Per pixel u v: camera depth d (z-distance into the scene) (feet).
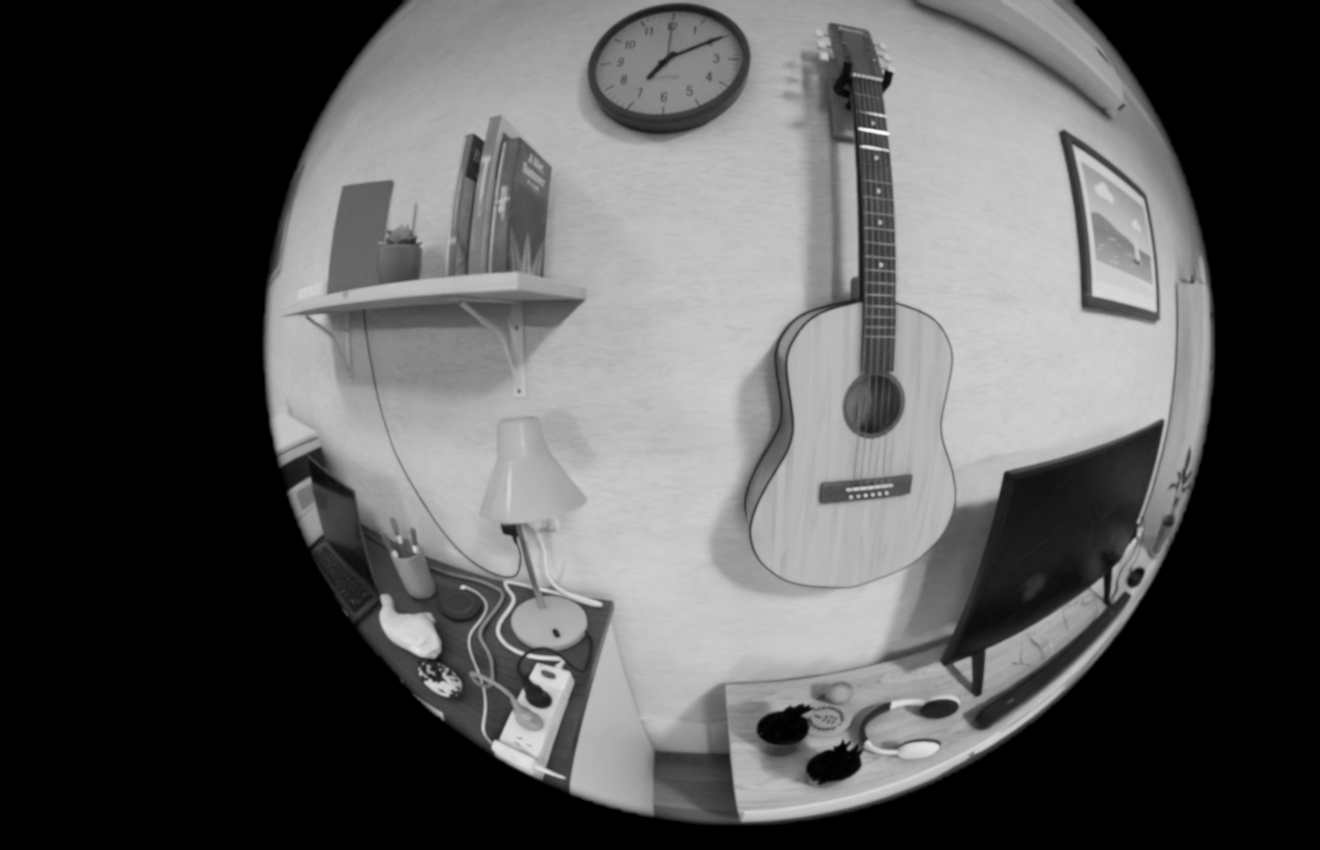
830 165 1.854
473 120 1.681
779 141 1.828
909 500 1.667
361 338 1.701
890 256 1.556
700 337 1.868
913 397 1.629
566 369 1.831
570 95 1.726
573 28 1.682
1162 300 2.182
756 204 1.843
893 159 1.875
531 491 1.010
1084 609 1.600
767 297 1.877
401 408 1.761
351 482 1.737
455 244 1.216
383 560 1.445
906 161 1.880
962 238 1.932
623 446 1.876
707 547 1.944
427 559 1.724
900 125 1.864
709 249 1.843
